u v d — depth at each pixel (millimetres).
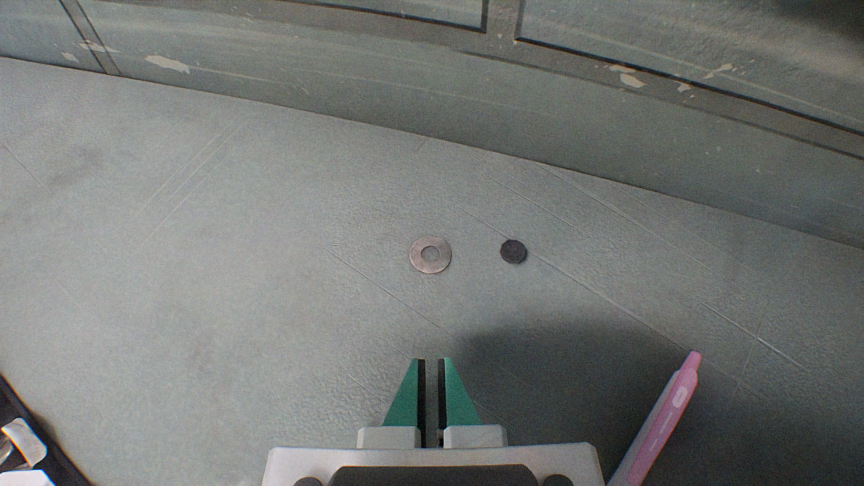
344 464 102
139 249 210
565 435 179
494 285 205
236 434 177
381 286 205
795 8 136
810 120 168
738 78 165
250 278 205
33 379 183
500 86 202
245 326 196
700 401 184
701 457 174
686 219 220
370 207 220
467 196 223
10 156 233
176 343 192
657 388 186
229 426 179
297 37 207
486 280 206
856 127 163
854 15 131
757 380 187
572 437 179
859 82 148
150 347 191
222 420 179
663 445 166
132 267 206
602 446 177
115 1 210
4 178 227
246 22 205
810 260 211
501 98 208
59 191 223
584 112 201
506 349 194
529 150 231
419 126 237
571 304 202
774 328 197
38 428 173
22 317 195
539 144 225
